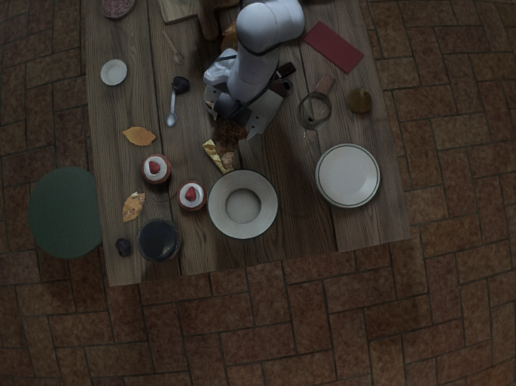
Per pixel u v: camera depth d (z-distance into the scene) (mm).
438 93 1970
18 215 1900
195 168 1158
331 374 1834
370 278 1880
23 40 1994
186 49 1193
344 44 1194
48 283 1868
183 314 1860
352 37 1200
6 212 1901
